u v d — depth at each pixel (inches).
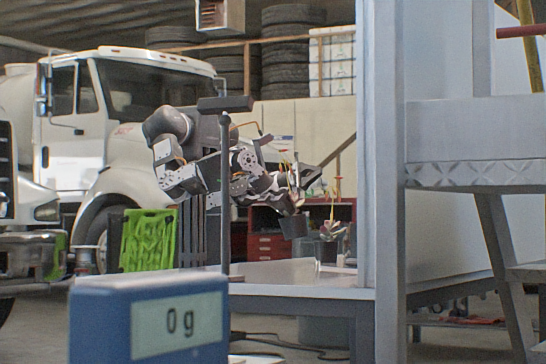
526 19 93.65
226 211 77.37
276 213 388.00
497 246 81.69
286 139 557.41
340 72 549.21
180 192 102.50
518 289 87.10
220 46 581.75
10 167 227.11
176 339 39.32
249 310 74.98
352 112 538.23
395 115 59.75
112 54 408.93
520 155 57.56
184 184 100.90
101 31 736.37
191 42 615.07
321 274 86.29
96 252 394.47
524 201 106.76
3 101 438.39
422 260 77.28
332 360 238.25
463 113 59.31
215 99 78.07
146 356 37.49
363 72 70.48
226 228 77.32
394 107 59.77
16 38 742.50
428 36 79.61
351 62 546.27
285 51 570.62
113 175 388.35
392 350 59.35
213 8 523.72
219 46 582.08
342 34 545.31
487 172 58.48
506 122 58.02
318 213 379.05
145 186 377.65
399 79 60.30
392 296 59.46
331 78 551.77
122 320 36.23
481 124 58.75
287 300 73.38
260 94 601.12
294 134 553.93
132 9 676.99
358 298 70.10
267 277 82.28
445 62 83.38
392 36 59.96
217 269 95.00
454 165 59.48
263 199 102.42
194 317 40.55
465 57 88.52
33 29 712.66
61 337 286.54
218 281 42.47
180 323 39.60
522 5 92.91
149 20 709.78
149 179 380.26
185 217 112.33
